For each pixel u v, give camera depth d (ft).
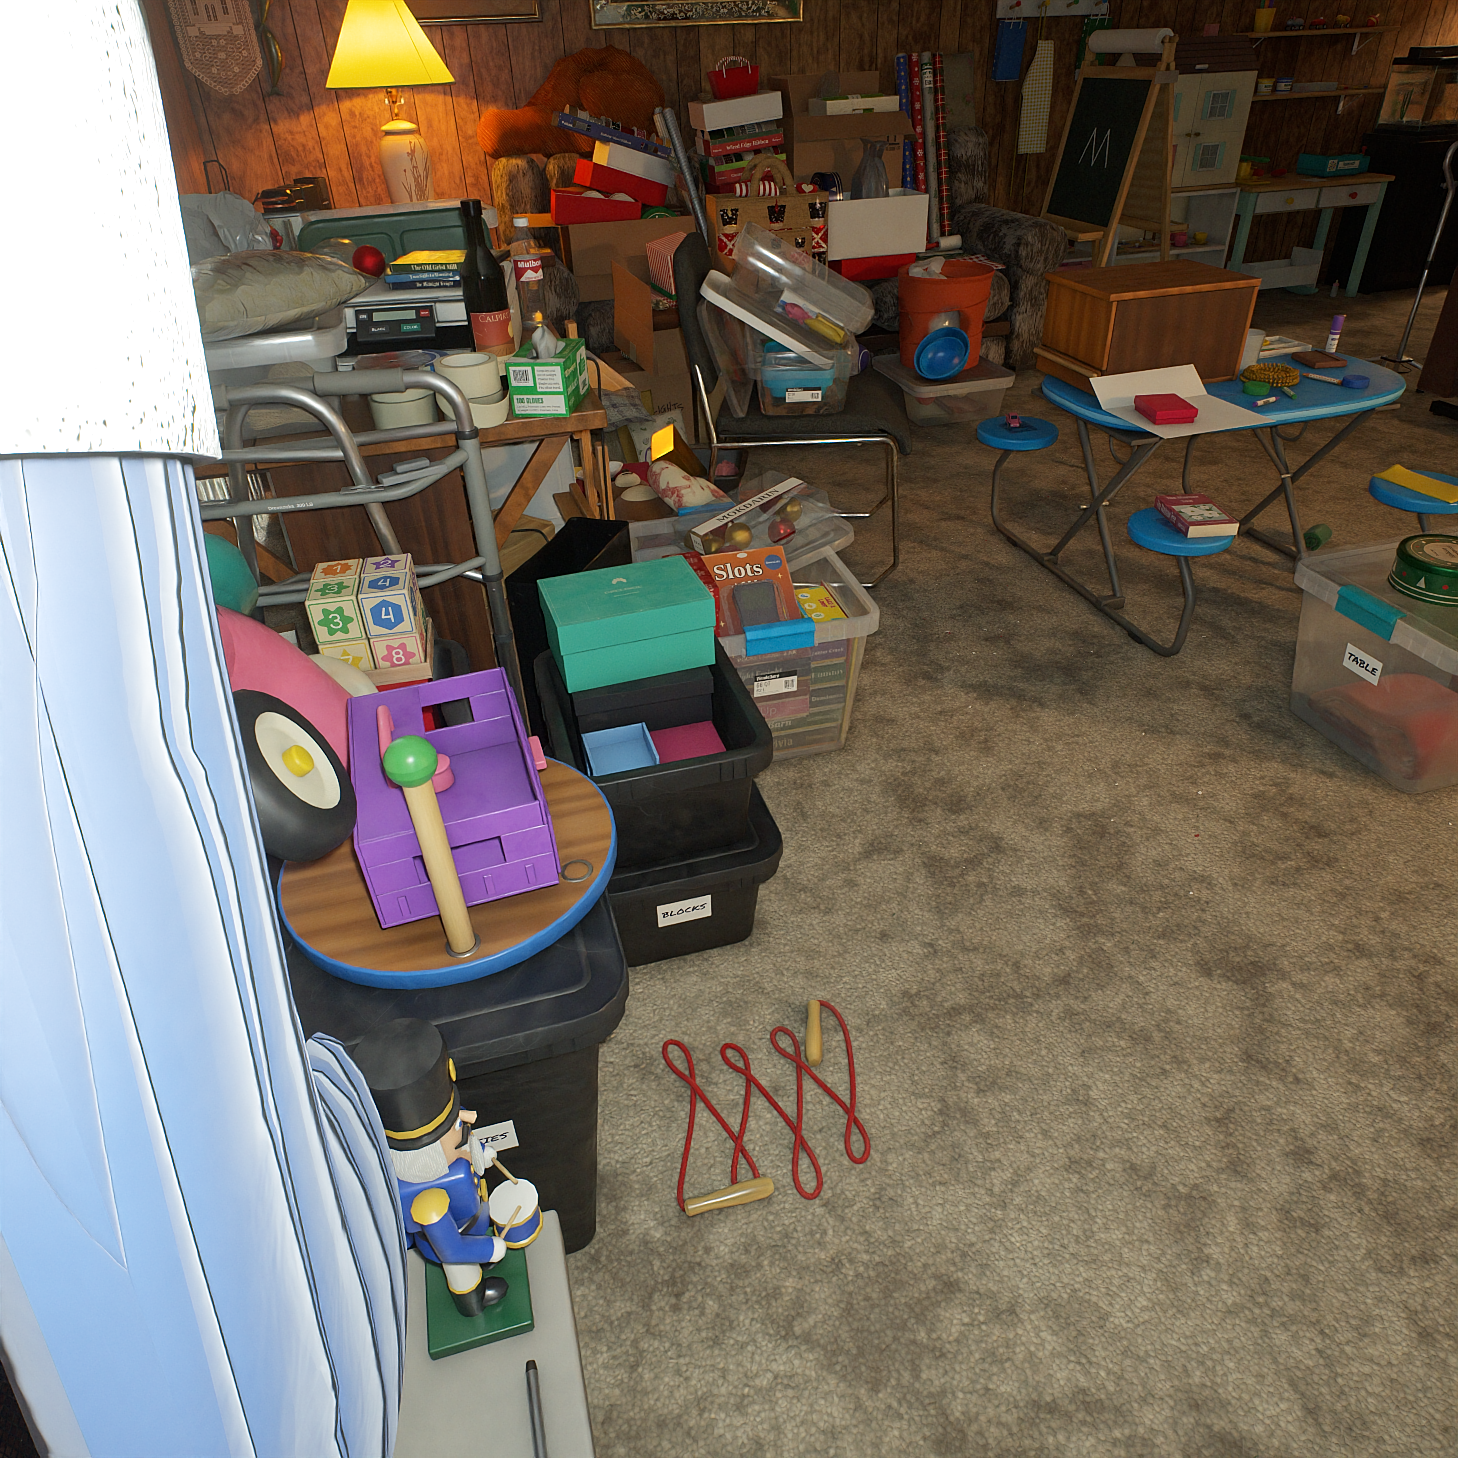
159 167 0.569
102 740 0.482
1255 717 7.174
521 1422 2.487
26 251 0.422
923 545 9.753
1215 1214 4.208
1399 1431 3.545
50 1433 0.484
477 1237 2.419
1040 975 5.298
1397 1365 3.717
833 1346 3.836
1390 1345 3.773
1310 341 15.305
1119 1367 3.741
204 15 12.417
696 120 13.083
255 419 5.469
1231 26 15.816
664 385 11.961
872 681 7.745
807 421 8.312
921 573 9.255
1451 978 5.188
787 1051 4.960
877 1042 4.982
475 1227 2.485
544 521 7.290
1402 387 7.898
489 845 3.485
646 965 5.449
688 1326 3.914
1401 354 12.968
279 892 3.532
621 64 13.384
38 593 0.443
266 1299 0.595
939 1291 3.989
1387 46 16.652
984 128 15.608
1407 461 11.117
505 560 6.960
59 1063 0.452
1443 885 5.740
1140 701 7.390
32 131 0.429
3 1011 0.433
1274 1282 3.974
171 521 0.571
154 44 11.418
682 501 7.817
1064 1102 4.671
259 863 0.685
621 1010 3.277
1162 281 7.758
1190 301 7.679
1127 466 7.953
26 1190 0.449
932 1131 4.570
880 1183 4.371
